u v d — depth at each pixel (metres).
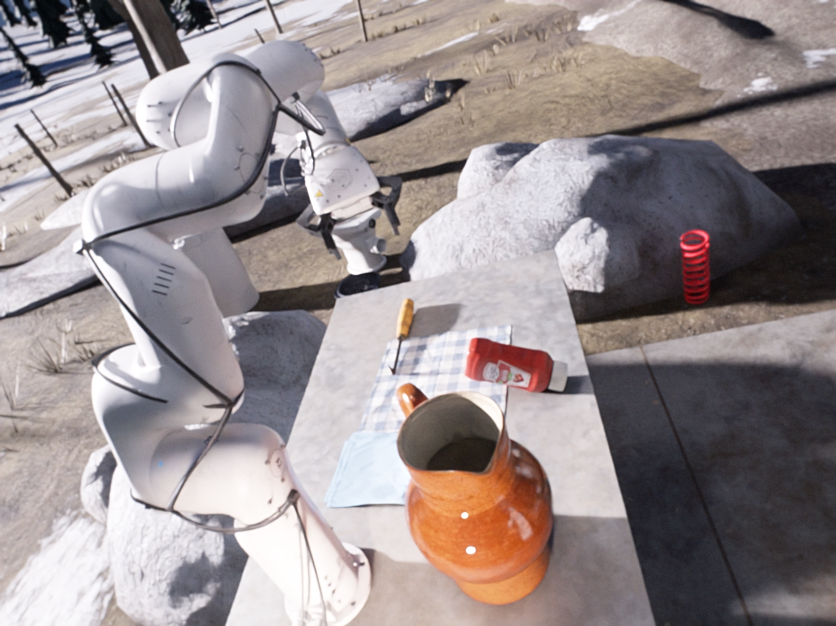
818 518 1.522
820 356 1.964
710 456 1.789
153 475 0.566
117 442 0.557
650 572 1.556
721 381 2.020
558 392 0.896
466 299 1.205
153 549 1.771
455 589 0.681
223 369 0.535
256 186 0.525
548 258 1.235
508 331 1.066
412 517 0.599
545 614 0.623
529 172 2.658
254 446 0.553
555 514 0.721
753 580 1.450
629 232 2.409
